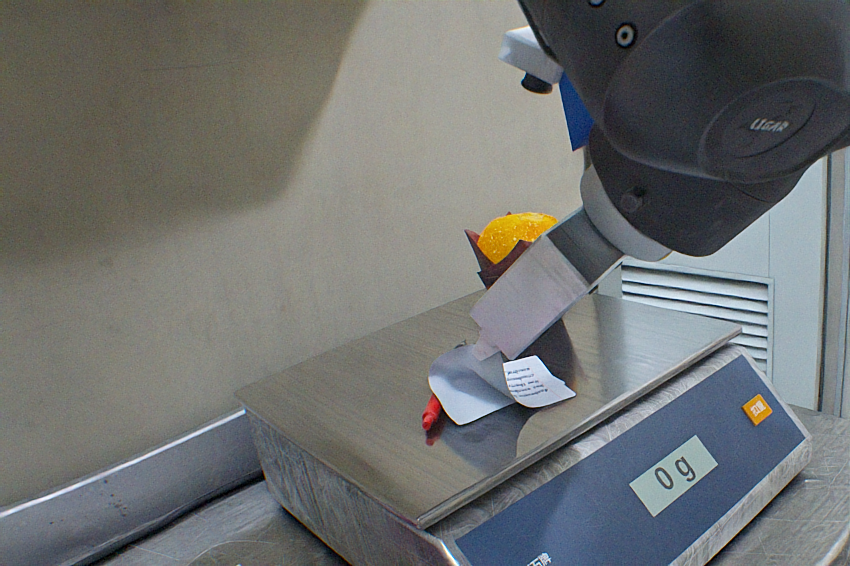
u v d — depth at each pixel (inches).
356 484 15.75
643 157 9.20
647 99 8.10
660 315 24.95
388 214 28.01
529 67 13.31
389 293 28.85
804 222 72.36
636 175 12.49
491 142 31.63
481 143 31.18
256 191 22.86
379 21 25.30
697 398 21.43
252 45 21.21
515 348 14.20
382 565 17.16
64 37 16.68
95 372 18.90
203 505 21.48
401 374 21.11
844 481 23.00
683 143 8.62
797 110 8.85
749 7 7.42
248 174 22.42
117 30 17.57
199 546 19.36
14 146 16.31
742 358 23.54
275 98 22.57
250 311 23.61
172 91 19.28
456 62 28.95
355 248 27.04
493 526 15.65
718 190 12.28
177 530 20.02
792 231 73.32
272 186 23.37
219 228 21.91
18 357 17.16
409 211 28.84
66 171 17.28
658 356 21.82
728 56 7.67
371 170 26.86
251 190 22.67
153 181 19.45
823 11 7.85
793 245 73.80
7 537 17.12
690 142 8.58
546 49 9.97
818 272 73.49
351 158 25.96
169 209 20.14
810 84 8.38
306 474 18.47
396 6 25.73
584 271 13.03
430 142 28.92
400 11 25.96
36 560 17.71
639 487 18.51
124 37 17.75
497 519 15.81
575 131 13.90
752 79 7.89
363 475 15.92
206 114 20.48
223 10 19.97
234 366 23.38
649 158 9.16
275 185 23.46
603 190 13.63
